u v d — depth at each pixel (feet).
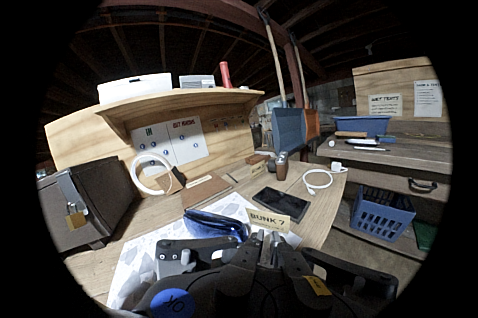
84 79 1.462
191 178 1.768
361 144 1.153
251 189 1.168
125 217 0.831
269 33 1.702
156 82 0.845
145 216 0.873
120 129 0.919
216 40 3.075
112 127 0.777
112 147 0.962
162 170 1.456
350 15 1.171
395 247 0.669
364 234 1.279
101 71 1.588
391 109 1.232
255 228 0.664
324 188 0.870
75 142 0.579
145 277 0.305
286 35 2.379
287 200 0.826
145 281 0.282
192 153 1.729
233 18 1.586
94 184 0.479
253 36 2.607
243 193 1.122
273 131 2.013
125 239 0.546
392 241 0.774
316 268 1.424
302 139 2.863
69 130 0.495
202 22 1.887
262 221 0.621
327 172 1.075
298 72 3.041
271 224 0.592
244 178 1.463
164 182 1.246
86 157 0.710
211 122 1.867
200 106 1.701
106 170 0.689
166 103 1.107
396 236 0.729
